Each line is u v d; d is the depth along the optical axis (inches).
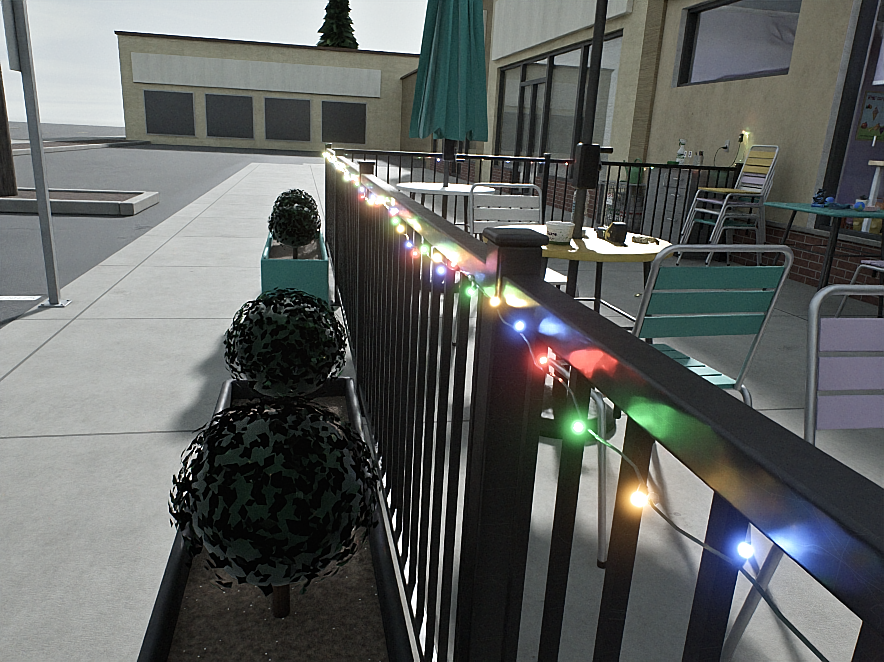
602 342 18.63
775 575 68.11
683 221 258.81
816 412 44.44
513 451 30.16
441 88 171.13
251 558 30.34
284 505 29.15
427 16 172.94
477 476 30.91
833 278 212.06
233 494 29.34
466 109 173.20
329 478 30.73
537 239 27.23
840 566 10.25
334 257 179.44
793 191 230.54
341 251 147.44
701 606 14.73
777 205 184.29
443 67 170.31
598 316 21.42
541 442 95.60
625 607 19.27
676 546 72.21
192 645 33.47
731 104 263.24
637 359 17.27
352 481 32.89
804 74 224.98
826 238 214.73
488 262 28.73
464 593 33.65
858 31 206.58
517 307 25.53
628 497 18.14
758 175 232.27
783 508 11.46
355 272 112.50
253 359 52.09
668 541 73.05
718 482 13.25
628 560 18.79
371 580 39.04
